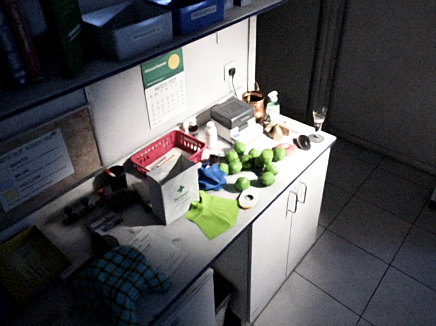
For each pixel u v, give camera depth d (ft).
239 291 6.007
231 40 6.371
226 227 4.617
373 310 6.844
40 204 4.591
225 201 4.982
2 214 4.286
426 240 8.071
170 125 5.944
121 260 3.799
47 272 4.169
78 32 3.667
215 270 6.252
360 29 9.323
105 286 3.562
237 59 6.696
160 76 5.380
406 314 6.791
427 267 7.549
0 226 4.309
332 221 8.488
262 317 6.744
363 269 7.506
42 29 3.927
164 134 5.826
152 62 5.173
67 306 3.870
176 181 4.486
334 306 6.900
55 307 3.867
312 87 10.571
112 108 4.953
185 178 4.584
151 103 5.432
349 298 7.022
